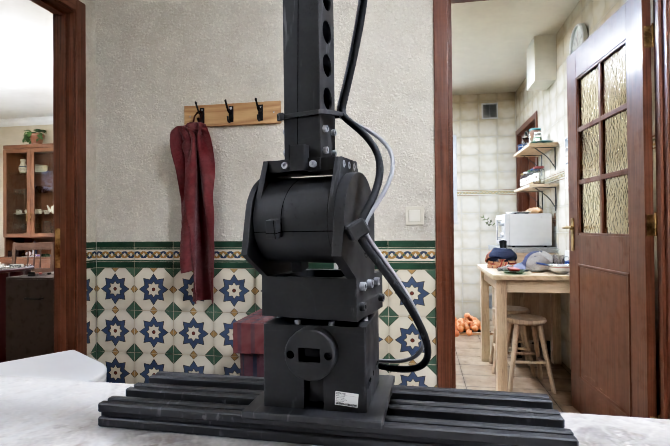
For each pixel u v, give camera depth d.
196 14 2.188
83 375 1.552
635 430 0.389
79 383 0.521
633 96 2.022
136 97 2.238
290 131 0.377
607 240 2.274
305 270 0.440
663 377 1.868
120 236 2.246
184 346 2.184
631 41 2.034
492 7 3.237
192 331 2.178
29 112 6.003
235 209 2.146
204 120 2.156
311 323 0.381
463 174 5.368
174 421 0.395
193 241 2.064
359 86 2.051
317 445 0.367
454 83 4.949
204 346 2.167
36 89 5.025
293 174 0.393
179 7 2.203
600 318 2.358
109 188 2.258
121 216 2.246
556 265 2.902
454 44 3.889
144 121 2.229
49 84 4.857
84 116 2.180
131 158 2.239
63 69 2.127
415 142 2.007
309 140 0.371
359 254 0.368
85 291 2.175
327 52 0.383
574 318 2.687
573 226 2.678
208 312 2.165
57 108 2.144
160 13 2.219
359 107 2.050
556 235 3.742
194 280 2.071
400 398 0.426
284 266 0.418
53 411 0.441
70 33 2.136
